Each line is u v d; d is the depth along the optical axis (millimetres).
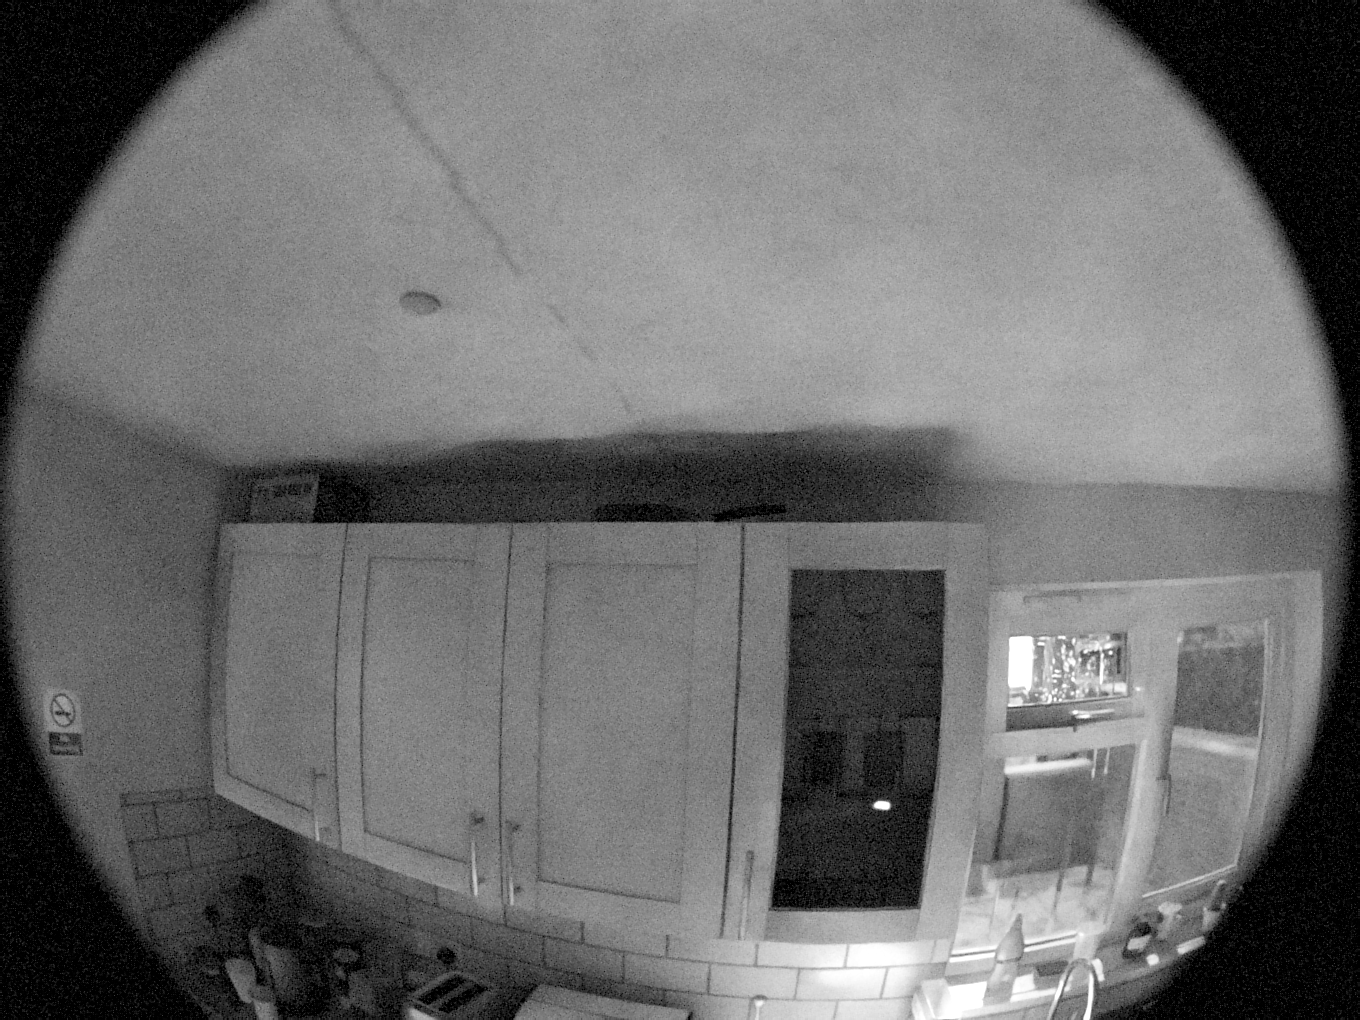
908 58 290
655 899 910
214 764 1164
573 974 1194
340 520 1357
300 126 336
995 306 586
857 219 483
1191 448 884
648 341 749
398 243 525
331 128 349
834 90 335
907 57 289
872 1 247
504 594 1067
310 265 540
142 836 890
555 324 709
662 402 947
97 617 897
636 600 1023
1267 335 458
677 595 1010
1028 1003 900
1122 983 862
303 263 534
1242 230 320
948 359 728
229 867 1162
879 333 686
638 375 851
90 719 826
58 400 761
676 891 910
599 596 1038
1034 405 829
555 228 521
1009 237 464
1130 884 1055
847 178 430
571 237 536
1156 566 1097
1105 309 537
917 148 379
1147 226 381
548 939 1225
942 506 1245
